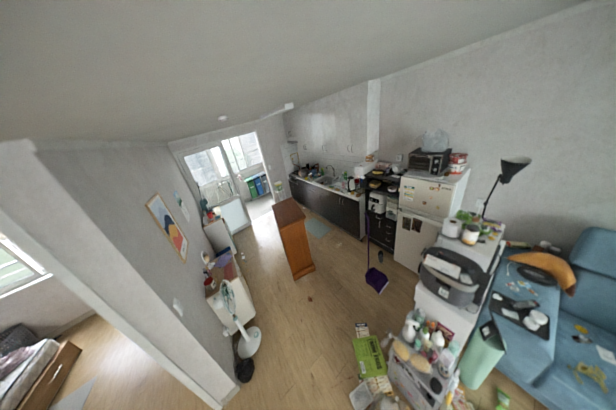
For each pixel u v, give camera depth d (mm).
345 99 2437
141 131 1185
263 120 4055
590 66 1066
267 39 404
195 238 2392
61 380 2159
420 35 736
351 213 2889
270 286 2687
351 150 2616
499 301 1261
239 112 1661
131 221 1091
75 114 537
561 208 1352
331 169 3797
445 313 1149
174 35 300
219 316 1929
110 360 2276
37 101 394
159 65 385
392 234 2428
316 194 3739
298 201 4844
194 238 2343
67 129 668
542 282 1268
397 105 2128
